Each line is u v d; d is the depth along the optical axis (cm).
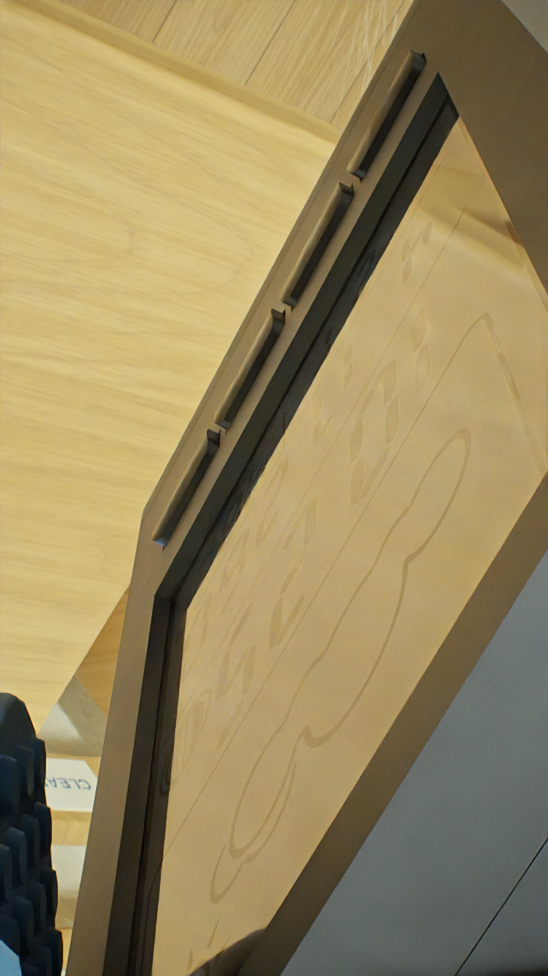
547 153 9.0
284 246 16.8
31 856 9.4
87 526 46.6
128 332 43.5
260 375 14.7
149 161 40.8
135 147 40.3
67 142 39.3
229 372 16.5
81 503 46.0
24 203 39.6
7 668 48.1
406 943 7.1
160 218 41.9
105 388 44.1
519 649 6.6
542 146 9.2
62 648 48.8
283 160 42.9
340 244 13.8
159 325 43.9
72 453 44.8
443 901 7.0
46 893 10.0
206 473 15.0
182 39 140.4
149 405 45.3
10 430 43.3
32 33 37.2
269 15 143.5
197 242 43.0
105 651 105.8
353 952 7.1
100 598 48.5
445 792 6.8
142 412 45.3
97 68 38.5
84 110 39.0
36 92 38.1
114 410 44.7
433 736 6.8
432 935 7.1
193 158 41.4
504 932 7.1
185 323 44.3
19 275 40.7
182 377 45.3
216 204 42.6
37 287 41.2
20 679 48.6
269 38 144.9
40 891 9.6
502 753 6.8
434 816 6.9
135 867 11.3
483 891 7.0
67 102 38.6
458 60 12.6
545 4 14.1
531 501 6.9
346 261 13.7
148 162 40.8
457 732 6.7
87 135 39.4
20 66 37.5
